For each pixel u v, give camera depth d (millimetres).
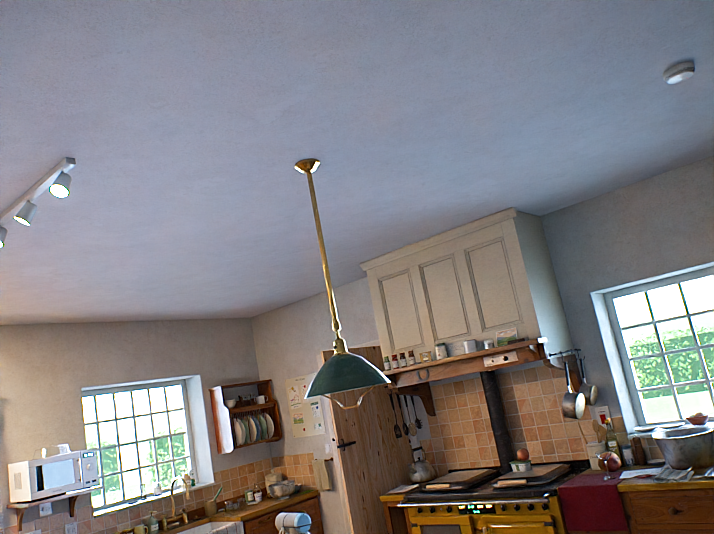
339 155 2532
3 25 1414
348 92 2026
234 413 5690
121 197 2544
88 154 2115
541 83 2223
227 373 5849
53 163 2131
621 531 3267
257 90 1907
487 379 4299
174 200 2687
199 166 2384
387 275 4513
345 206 3213
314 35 1678
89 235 2926
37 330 4641
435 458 4732
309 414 5638
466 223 4051
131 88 1767
